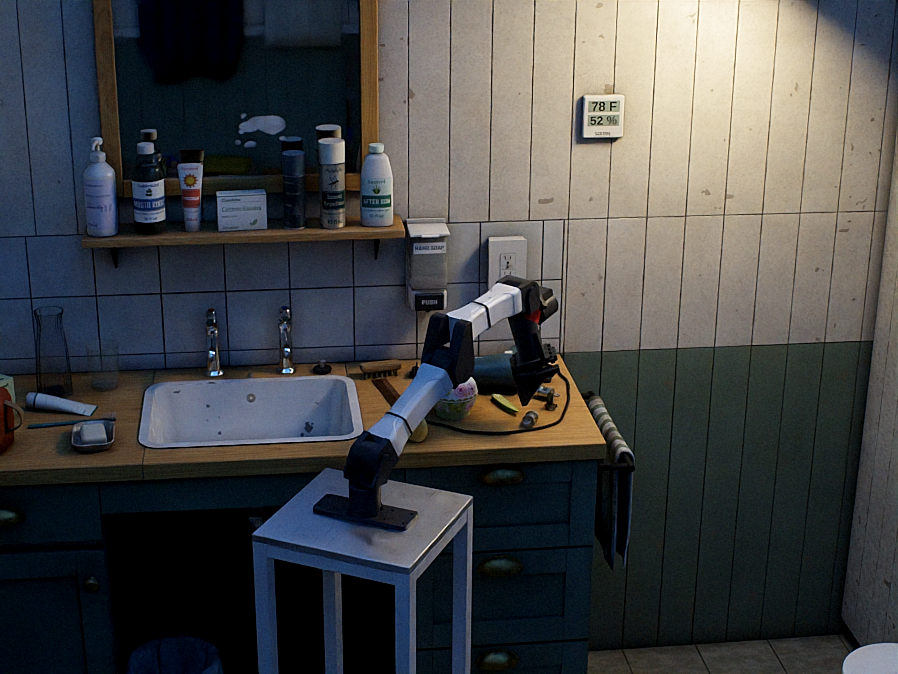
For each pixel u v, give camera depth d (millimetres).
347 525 2955
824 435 3935
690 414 3866
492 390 3545
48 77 3377
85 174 3369
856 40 3569
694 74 3554
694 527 3986
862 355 3866
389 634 3870
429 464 3249
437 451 3241
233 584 3884
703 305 3764
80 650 3341
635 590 4033
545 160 3584
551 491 3339
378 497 2967
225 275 3592
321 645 3979
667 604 4060
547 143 3570
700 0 3491
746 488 3963
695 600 4067
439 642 3433
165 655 3637
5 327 3571
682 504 3957
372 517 2965
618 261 3696
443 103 3506
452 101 3507
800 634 4147
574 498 3343
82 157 3450
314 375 3623
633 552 3991
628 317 3751
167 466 3179
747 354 3825
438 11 3430
